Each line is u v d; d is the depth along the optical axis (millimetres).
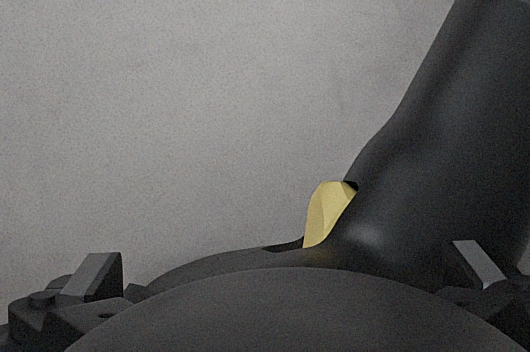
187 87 273
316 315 90
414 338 88
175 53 273
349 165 281
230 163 275
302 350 81
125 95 270
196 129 274
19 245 264
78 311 162
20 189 265
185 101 273
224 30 276
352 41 282
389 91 284
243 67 276
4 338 181
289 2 279
